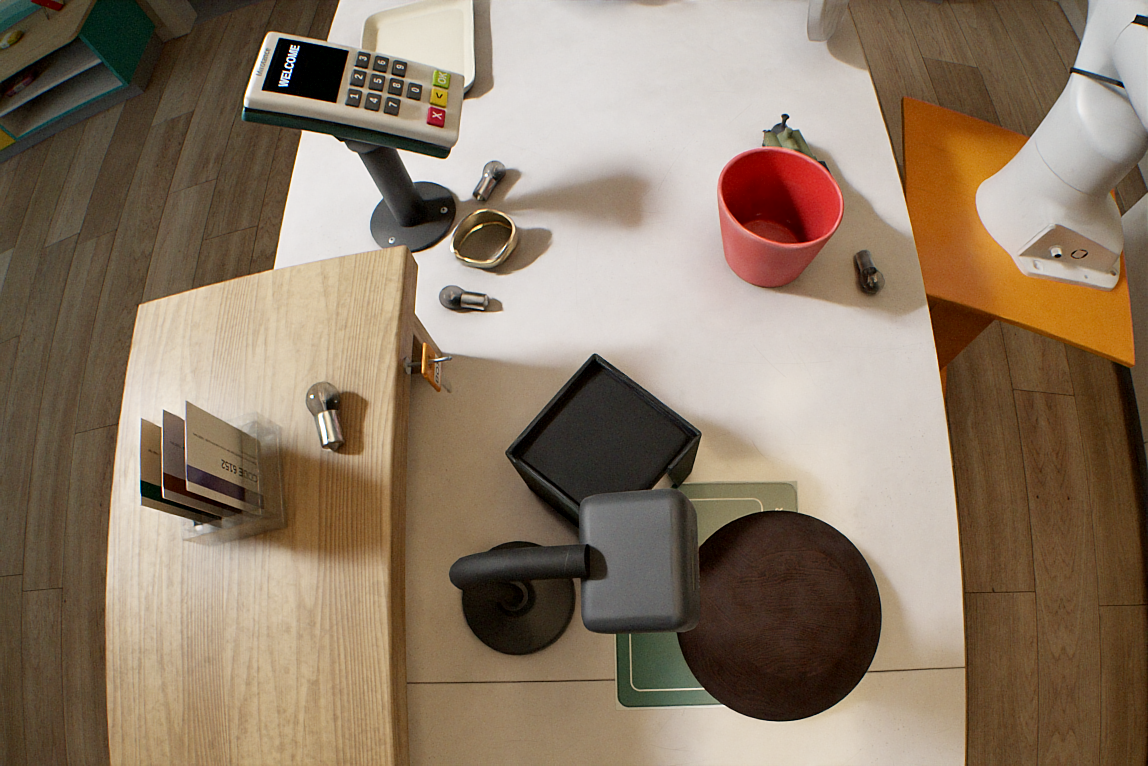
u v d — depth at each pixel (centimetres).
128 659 41.1
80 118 164.2
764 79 57.4
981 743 143.0
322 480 40.8
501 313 57.6
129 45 145.7
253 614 40.7
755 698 52.2
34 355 160.6
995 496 144.9
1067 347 145.0
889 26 150.8
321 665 40.3
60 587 156.4
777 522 52.8
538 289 57.5
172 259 158.5
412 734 56.5
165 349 41.9
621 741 55.7
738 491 55.9
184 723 40.7
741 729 55.2
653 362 56.7
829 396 55.9
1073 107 45.2
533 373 57.2
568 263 57.5
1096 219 57.0
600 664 56.0
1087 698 141.8
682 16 58.2
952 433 145.9
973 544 144.8
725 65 57.7
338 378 41.0
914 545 55.0
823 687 51.1
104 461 156.9
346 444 40.8
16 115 149.8
